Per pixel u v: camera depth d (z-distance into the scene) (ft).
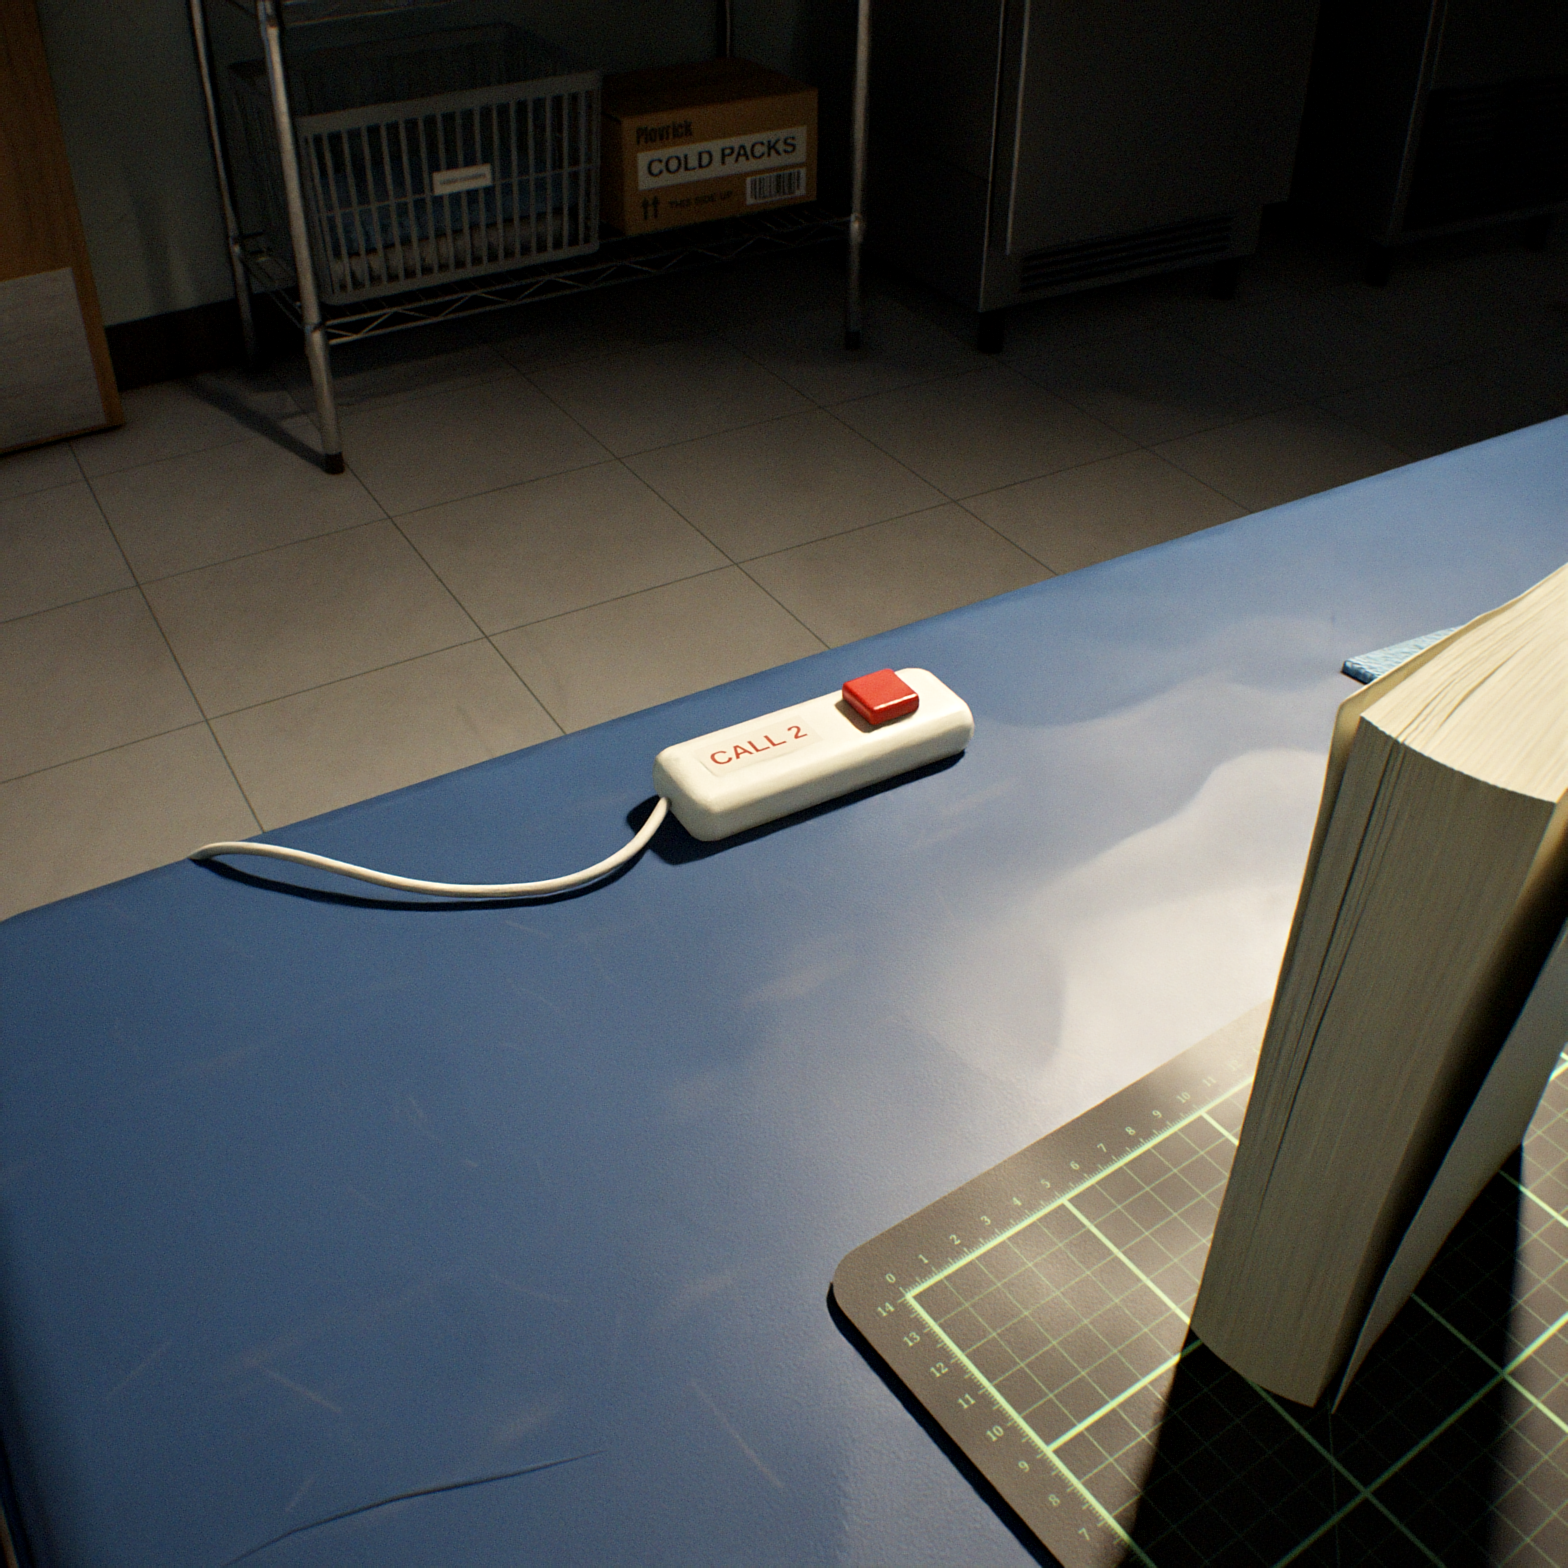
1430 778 0.863
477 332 7.937
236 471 6.782
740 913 1.631
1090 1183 1.352
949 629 2.073
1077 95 6.913
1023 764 1.822
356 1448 1.172
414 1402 1.200
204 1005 1.534
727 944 1.596
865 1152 1.395
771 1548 1.108
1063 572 6.087
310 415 7.206
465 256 6.676
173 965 1.582
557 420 7.135
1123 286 8.427
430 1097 1.440
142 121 6.860
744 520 6.406
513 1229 1.327
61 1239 1.329
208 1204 1.352
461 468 6.777
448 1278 1.287
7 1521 1.199
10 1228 1.342
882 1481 1.149
